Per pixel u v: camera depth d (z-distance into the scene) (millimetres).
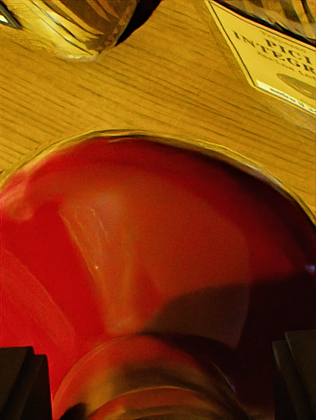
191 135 515
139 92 529
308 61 390
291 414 141
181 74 525
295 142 500
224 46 453
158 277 197
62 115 538
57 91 542
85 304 195
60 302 195
